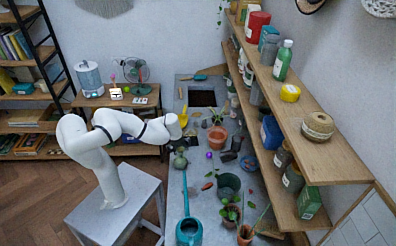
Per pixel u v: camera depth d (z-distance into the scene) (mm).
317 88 891
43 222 1966
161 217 1591
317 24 889
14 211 2027
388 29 579
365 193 638
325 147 696
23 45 1702
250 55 1188
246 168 1392
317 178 605
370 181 616
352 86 705
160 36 2027
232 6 1698
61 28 1926
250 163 1415
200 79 2148
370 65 636
